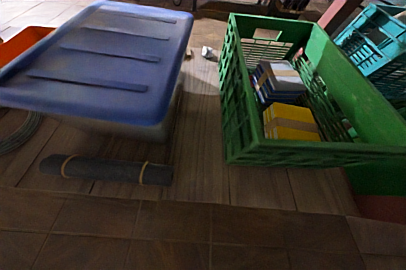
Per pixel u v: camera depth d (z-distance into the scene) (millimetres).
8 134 368
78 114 197
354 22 512
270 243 447
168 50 290
